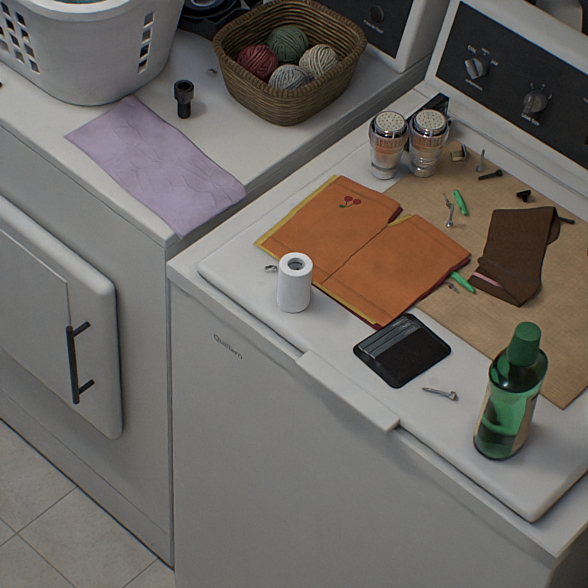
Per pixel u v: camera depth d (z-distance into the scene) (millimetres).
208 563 2628
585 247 2144
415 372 1980
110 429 2586
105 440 2715
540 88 2270
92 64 2237
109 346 2420
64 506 2927
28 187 2374
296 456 2182
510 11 2273
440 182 2216
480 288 2079
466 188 2211
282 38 2359
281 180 2312
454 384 1974
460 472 1914
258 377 2133
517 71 2286
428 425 1928
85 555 2858
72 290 2382
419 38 2391
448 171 2232
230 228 2175
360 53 2309
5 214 2417
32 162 2317
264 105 2291
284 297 2022
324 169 2265
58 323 2484
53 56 2236
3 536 2876
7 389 2920
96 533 2891
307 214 2155
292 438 2161
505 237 2145
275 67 2339
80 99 2314
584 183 2273
